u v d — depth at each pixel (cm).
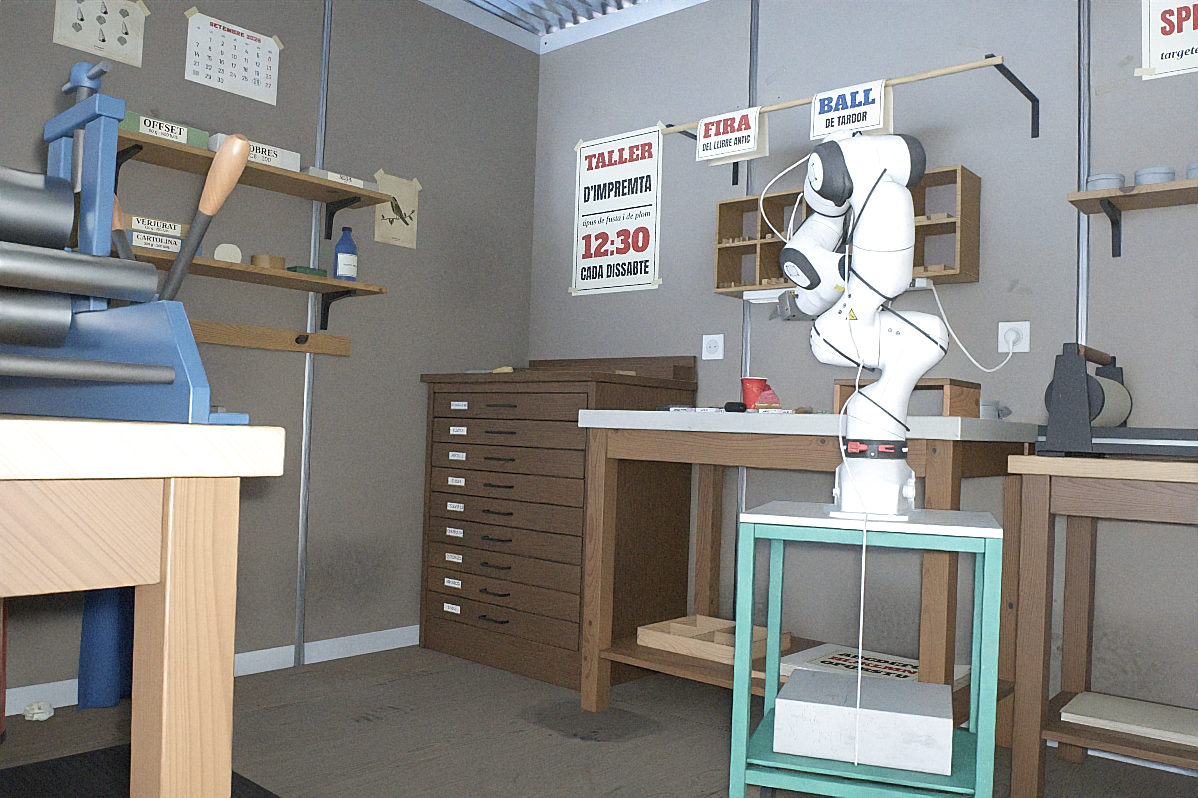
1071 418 204.3
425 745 234.1
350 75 316.9
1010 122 260.6
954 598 205.5
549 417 299.0
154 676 72.9
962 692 232.5
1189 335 229.8
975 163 266.8
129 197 262.2
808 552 297.0
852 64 293.3
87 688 248.1
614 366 333.0
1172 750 189.8
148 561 71.8
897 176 170.3
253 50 289.7
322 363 310.7
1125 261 240.1
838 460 221.8
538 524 300.3
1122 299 240.3
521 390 307.8
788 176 307.0
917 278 262.8
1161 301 234.2
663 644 269.7
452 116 351.0
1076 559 235.6
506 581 309.0
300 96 302.7
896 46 283.8
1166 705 223.5
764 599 306.7
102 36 255.2
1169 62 234.2
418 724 250.4
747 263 314.3
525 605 302.8
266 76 293.3
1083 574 234.4
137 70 262.9
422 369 342.2
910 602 274.5
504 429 312.3
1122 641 236.9
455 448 328.1
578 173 368.3
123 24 259.4
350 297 318.6
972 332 265.8
